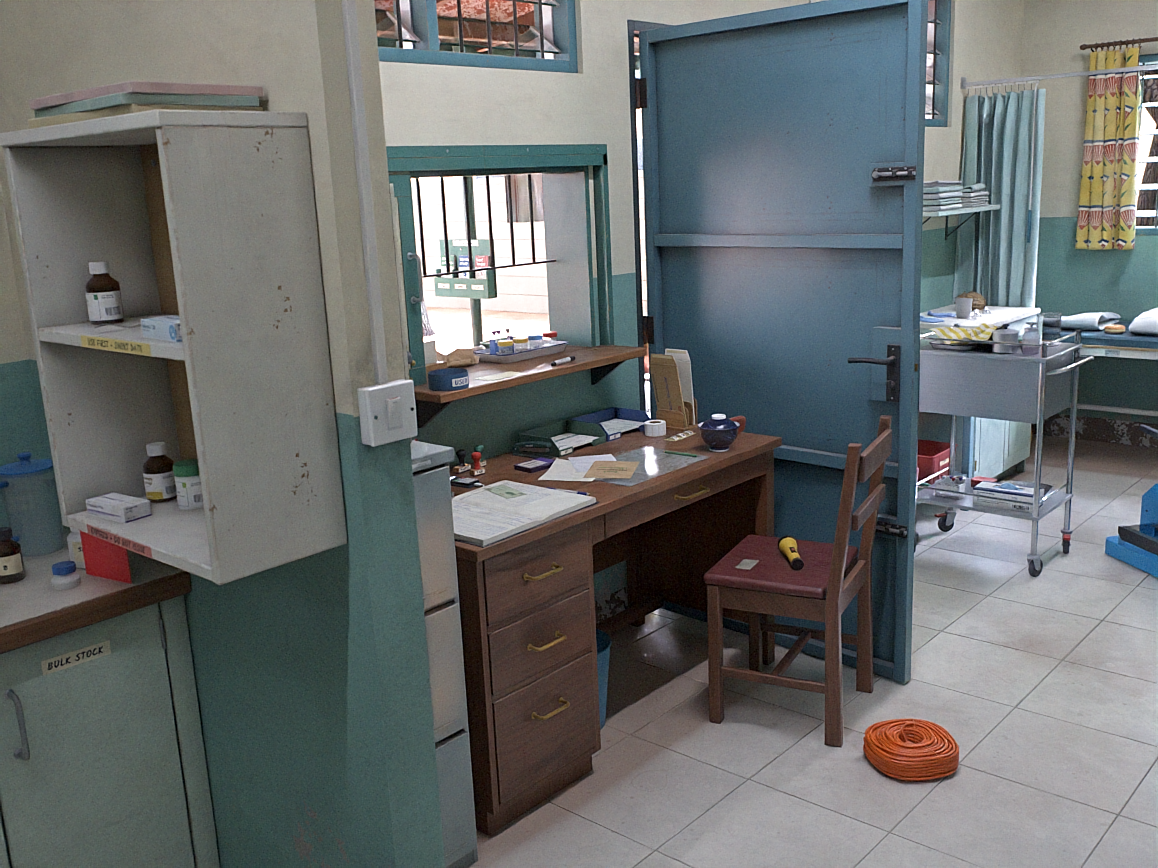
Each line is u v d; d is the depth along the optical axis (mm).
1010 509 4303
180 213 1413
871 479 3234
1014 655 3605
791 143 3376
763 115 3427
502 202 13601
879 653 3511
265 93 1592
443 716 2465
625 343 3824
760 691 3435
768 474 3470
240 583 1927
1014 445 5504
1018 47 6081
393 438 1629
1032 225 5480
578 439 3483
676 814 2794
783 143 3396
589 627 2882
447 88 3098
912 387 3211
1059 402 4301
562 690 2830
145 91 1446
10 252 2283
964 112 5659
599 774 2998
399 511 1693
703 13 3932
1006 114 5511
